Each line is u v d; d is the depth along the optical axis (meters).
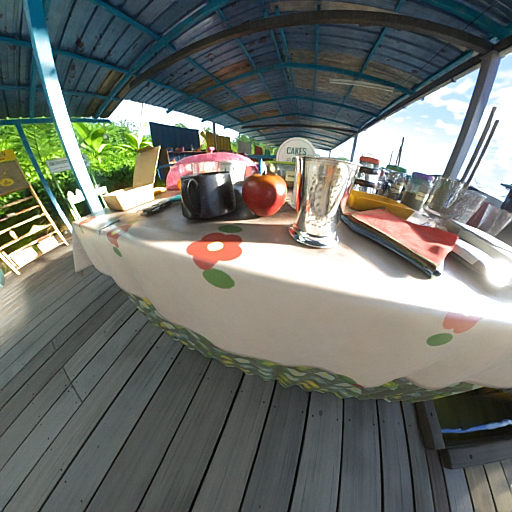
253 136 7.329
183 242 0.156
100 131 3.839
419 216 0.344
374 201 0.256
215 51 1.200
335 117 3.520
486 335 0.062
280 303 0.122
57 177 2.764
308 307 0.114
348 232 0.188
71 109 1.096
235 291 0.131
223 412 0.451
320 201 0.123
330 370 0.182
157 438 0.322
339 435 0.356
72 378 0.386
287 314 0.126
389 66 0.976
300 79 2.026
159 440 0.317
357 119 3.171
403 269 0.120
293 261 0.131
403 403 0.392
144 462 0.238
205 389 0.525
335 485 0.212
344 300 0.101
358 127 3.605
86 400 0.339
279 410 0.466
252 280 0.119
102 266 0.307
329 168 0.101
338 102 2.581
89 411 0.309
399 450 0.248
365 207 0.273
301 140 0.522
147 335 0.708
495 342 0.058
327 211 0.127
